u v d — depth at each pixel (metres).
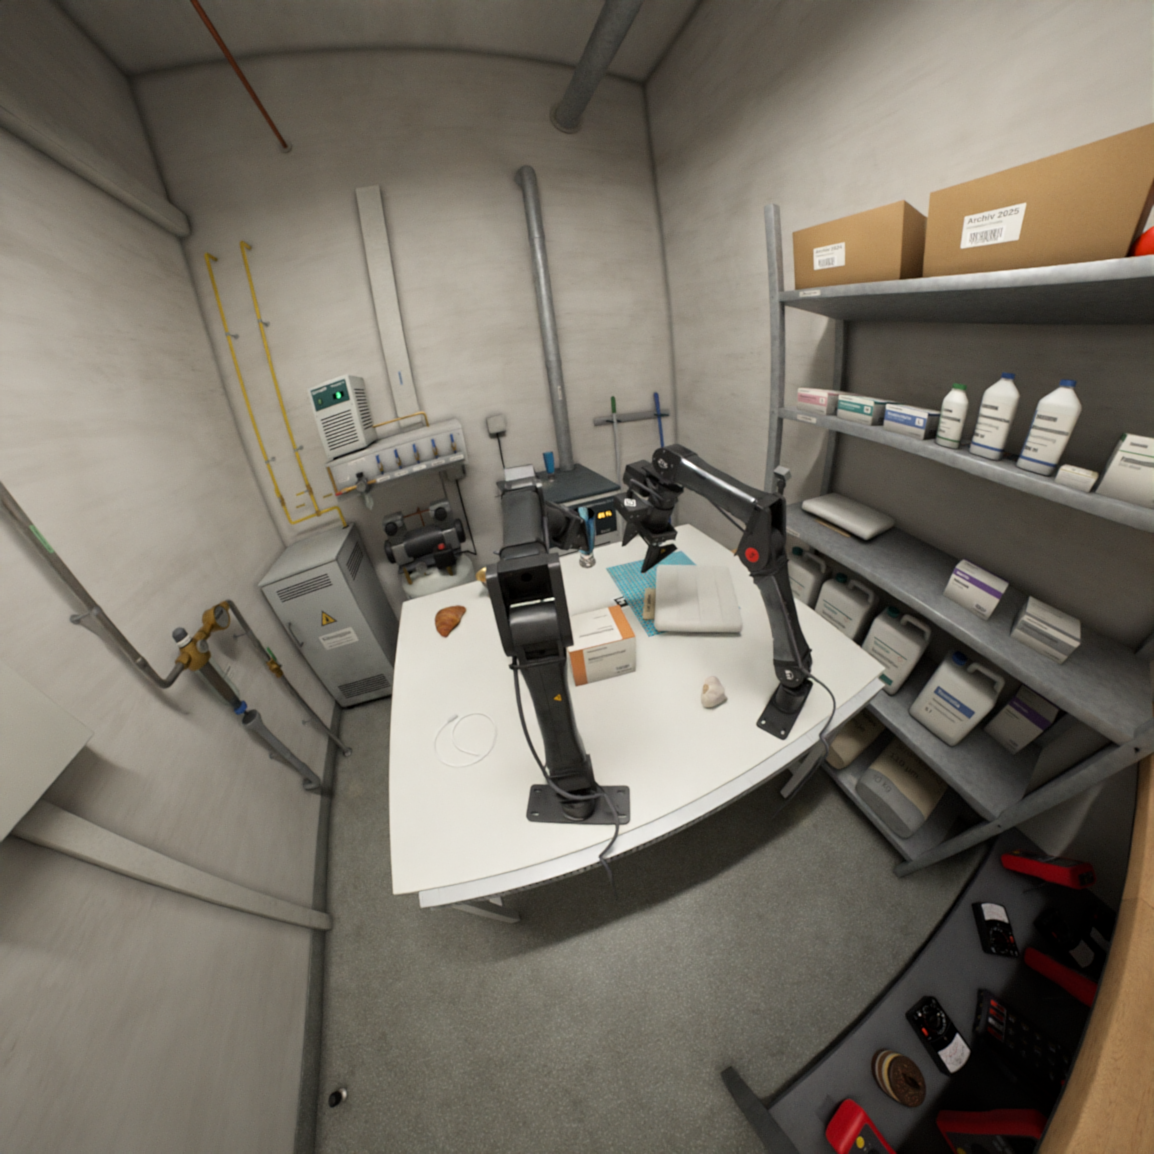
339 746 1.447
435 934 0.806
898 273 0.446
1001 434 0.403
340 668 1.583
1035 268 0.224
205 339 0.922
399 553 1.610
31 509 0.318
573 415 1.899
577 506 1.571
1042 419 0.322
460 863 0.472
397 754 0.672
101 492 0.492
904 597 0.690
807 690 0.616
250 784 0.816
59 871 0.221
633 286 1.604
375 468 1.309
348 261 1.069
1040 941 0.318
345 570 1.423
